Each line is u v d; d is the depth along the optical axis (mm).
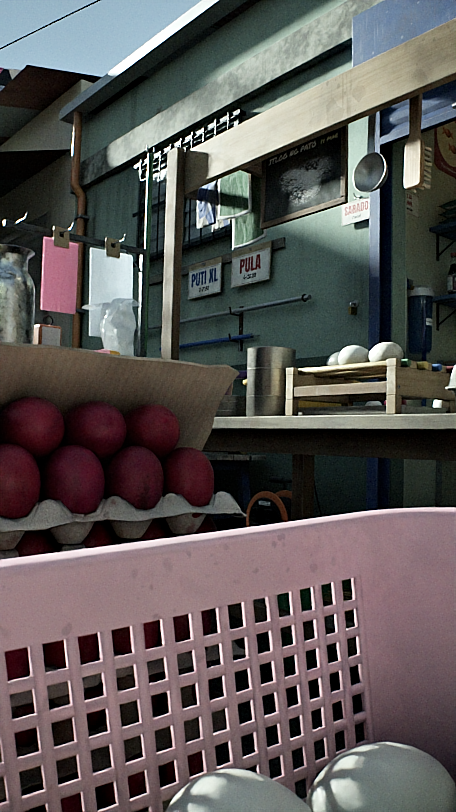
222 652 223
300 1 3376
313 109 1206
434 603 276
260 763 219
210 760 209
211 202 1537
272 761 1047
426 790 201
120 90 4886
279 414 1303
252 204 1486
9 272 1890
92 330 2450
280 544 247
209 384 564
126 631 466
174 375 537
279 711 229
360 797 196
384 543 278
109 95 4711
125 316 2442
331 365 1235
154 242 4267
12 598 188
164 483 507
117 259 2533
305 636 1262
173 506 490
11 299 1898
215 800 174
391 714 256
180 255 1489
